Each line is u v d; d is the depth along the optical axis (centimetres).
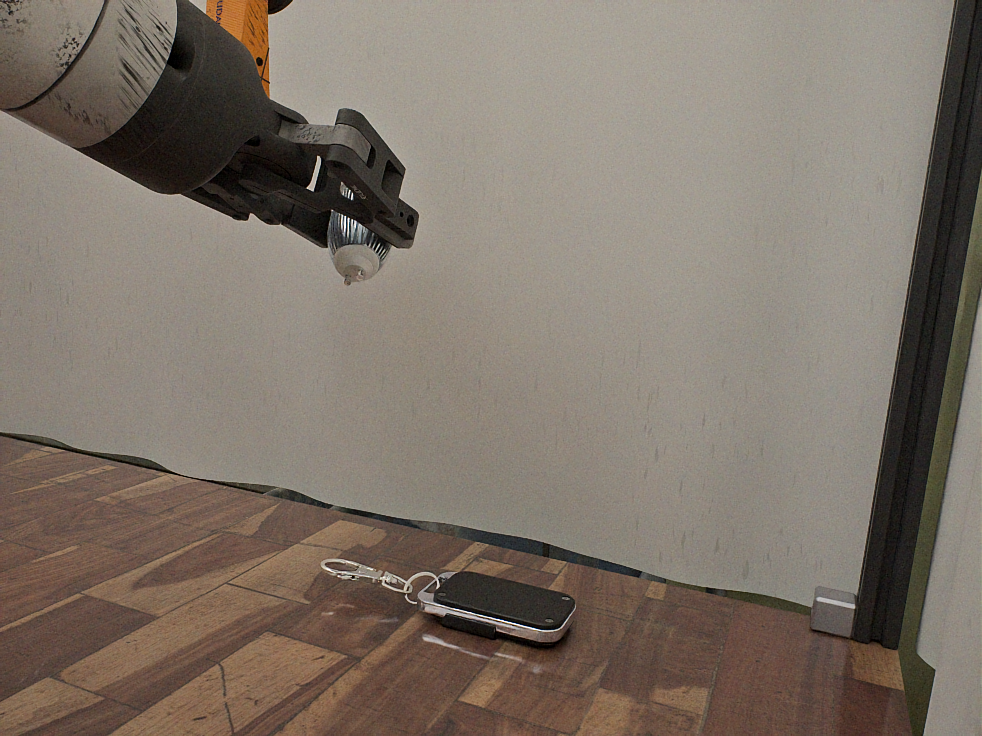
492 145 49.6
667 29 44.1
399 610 41.3
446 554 48.7
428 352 52.2
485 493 52.6
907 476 40.3
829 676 38.2
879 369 42.1
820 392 44.0
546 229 49.0
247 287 56.4
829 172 42.6
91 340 61.6
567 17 46.8
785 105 42.7
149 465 114.3
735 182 43.7
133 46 30.3
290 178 38.9
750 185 43.5
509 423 51.5
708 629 41.9
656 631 41.2
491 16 48.6
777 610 44.7
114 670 34.1
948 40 38.4
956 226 37.8
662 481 47.2
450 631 39.6
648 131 45.2
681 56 44.0
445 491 53.5
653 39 44.5
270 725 31.3
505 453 51.8
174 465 59.6
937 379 38.9
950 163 37.7
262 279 56.2
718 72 43.3
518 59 48.2
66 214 60.9
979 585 29.4
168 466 60.2
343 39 50.9
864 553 42.6
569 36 46.9
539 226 49.1
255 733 30.7
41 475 56.8
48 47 28.5
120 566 43.8
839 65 41.8
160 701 32.2
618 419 48.1
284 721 31.6
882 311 41.8
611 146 46.3
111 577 42.4
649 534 48.0
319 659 36.2
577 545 50.5
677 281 45.5
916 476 39.8
